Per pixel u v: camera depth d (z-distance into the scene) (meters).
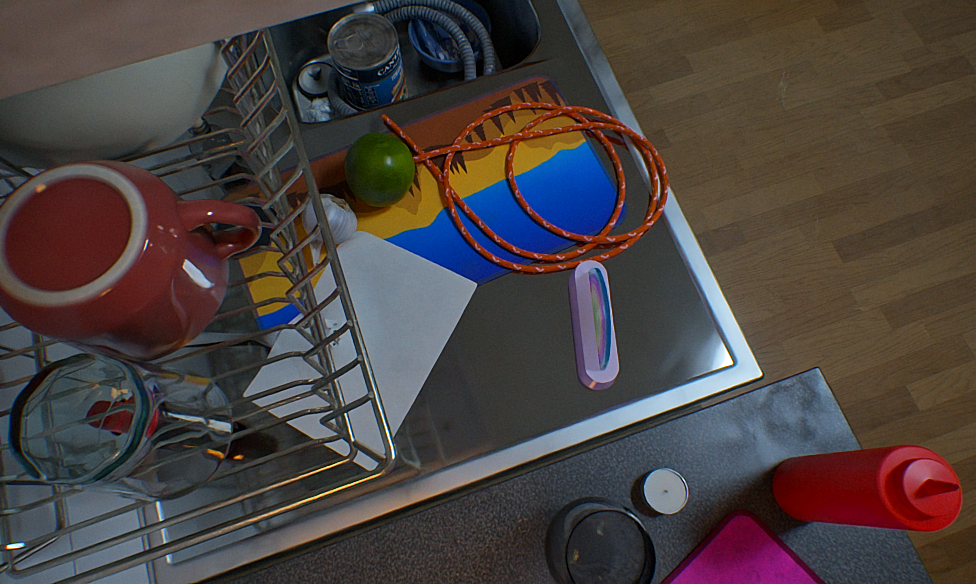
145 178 0.353
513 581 0.533
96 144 0.415
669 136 1.719
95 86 0.388
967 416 1.484
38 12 0.079
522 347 0.616
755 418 0.577
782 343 1.538
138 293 0.333
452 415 0.595
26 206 0.340
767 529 0.545
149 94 0.407
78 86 0.384
